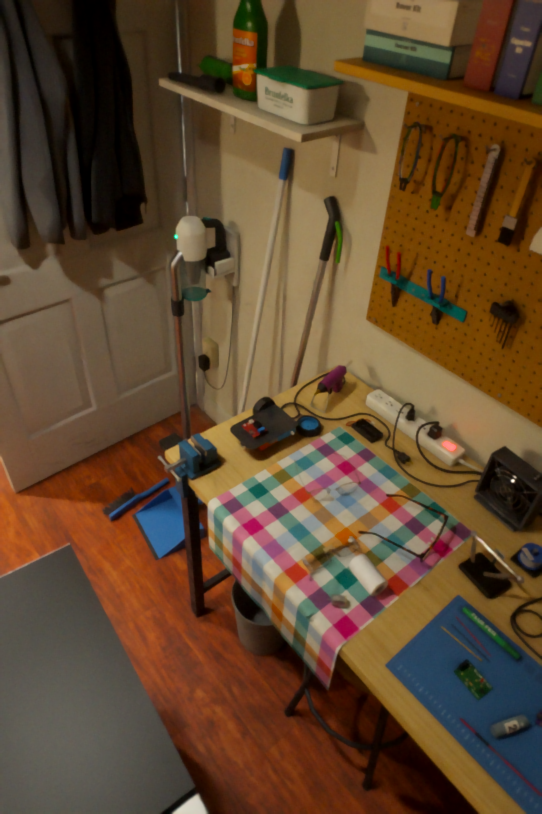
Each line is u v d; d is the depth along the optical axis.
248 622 1.646
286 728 1.655
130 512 2.222
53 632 1.003
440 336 1.349
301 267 1.701
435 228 1.240
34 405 2.101
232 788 1.537
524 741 0.942
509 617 1.113
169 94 1.804
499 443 1.369
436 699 0.987
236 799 1.518
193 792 0.847
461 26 0.886
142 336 2.273
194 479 1.350
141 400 2.458
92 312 2.049
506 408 1.312
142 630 1.862
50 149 1.540
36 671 0.951
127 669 0.959
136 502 2.251
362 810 1.511
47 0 1.452
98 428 2.376
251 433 1.380
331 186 1.472
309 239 1.622
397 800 1.531
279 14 1.382
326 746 1.624
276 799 1.522
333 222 1.473
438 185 1.192
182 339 2.031
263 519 1.267
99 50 1.477
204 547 2.114
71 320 2.021
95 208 1.733
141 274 2.115
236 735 1.636
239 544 1.240
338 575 1.167
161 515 2.214
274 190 1.659
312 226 1.590
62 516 2.195
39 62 1.403
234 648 1.829
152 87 1.756
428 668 1.028
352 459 1.419
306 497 1.320
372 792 1.543
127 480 2.345
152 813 0.808
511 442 1.339
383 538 1.204
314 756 1.603
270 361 2.054
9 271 1.770
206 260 1.908
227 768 1.572
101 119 1.568
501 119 1.035
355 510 1.297
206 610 1.924
